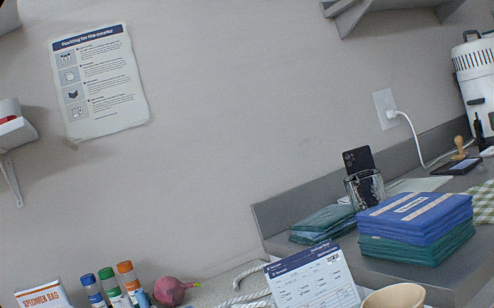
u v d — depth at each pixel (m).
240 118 1.068
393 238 0.645
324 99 1.177
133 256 0.935
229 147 1.051
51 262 0.850
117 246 0.922
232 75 1.066
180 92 1.007
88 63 0.914
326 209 0.996
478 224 0.651
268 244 1.031
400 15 1.339
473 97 1.210
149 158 0.967
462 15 1.519
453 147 1.384
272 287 0.523
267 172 1.090
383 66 1.281
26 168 0.841
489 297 0.967
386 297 0.465
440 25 1.435
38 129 0.858
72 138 0.892
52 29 0.876
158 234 0.964
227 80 1.059
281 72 1.125
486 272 0.511
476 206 0.732
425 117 1.349
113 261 0.915
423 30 1.385
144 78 0.972
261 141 1.088
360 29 1.253
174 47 1.006
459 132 1.405
